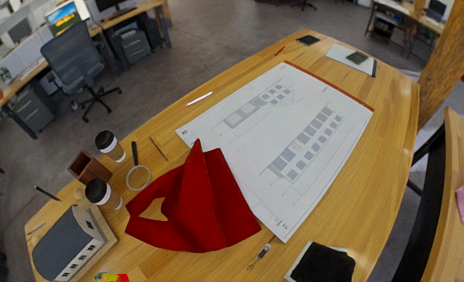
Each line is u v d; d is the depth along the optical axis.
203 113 0.633
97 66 1.585
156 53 2.603
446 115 0.568
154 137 0.589
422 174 1.084
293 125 0.573
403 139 0.498
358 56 0.807
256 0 4.043
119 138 1.594
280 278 0.322
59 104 2.126
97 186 0.373
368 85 0.684
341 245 0.345
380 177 0.432
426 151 0.740
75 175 0.399
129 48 2.228
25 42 1.443
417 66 2.137
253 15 3.376
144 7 1.965
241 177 0.477
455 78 0.616
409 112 0.572
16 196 1.198
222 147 0.541
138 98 1.937
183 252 0.372
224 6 3.983
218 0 4.486
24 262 0.787
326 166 0.474
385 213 0.368
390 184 0.413
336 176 0.455
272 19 3.178
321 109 0.607
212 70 2.130
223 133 0.573
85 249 0.320
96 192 0.363
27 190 1.253
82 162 0.458
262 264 0.346
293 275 0.317
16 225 0.993
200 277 0.335
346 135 0.531
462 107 1.498
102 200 0.368
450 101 1.591
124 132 1.635
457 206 0.303
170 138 0.581
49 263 0.248
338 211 0.397
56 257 0.263
